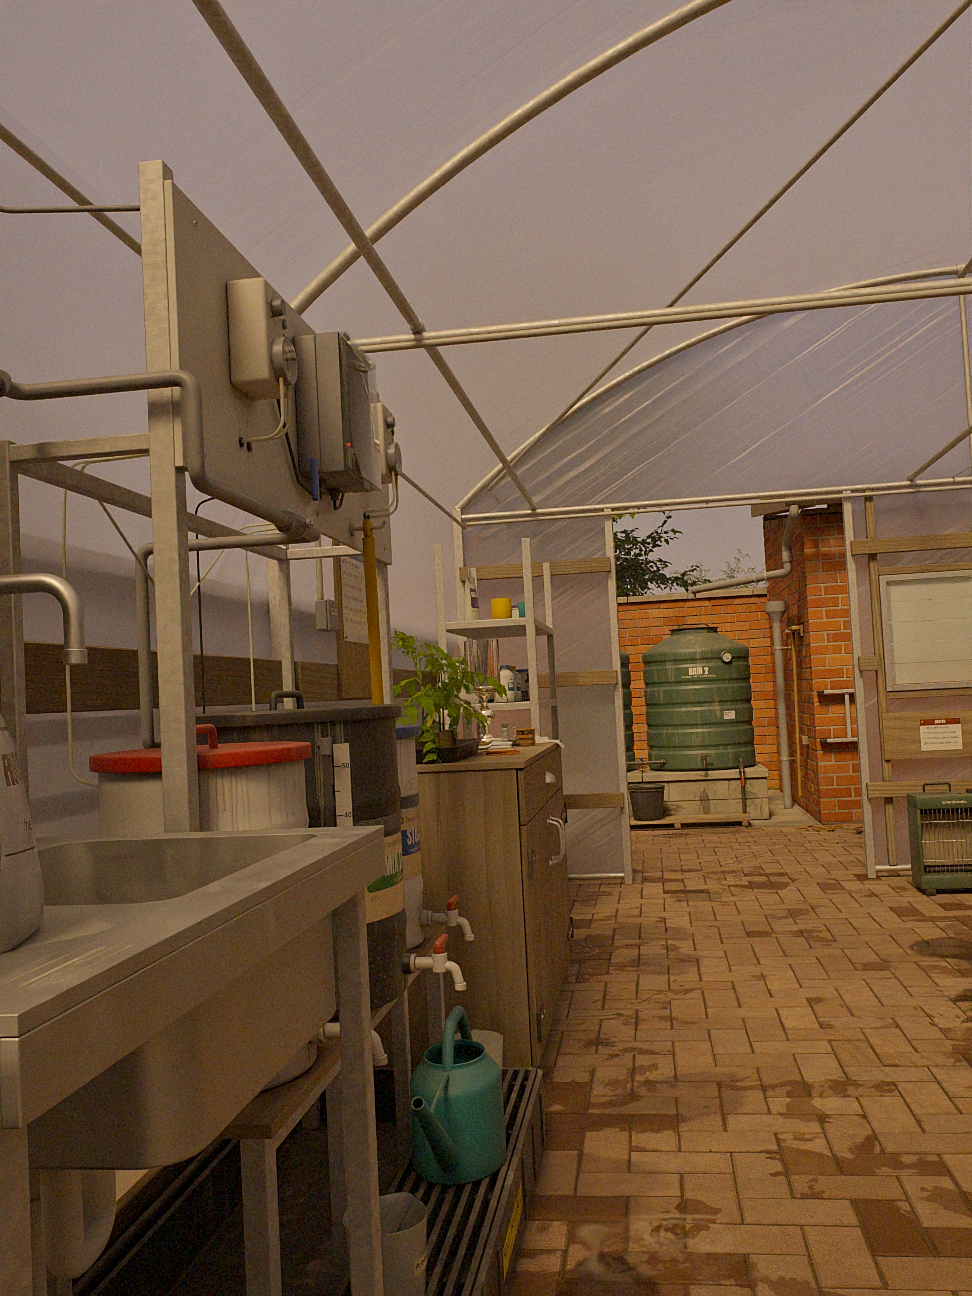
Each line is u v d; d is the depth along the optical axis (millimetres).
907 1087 2755
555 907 3495
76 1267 1121
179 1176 2137
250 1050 1021
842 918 4739
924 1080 2800
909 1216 2101
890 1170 2298
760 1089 2791
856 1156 2373
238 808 1525
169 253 1474
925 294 2764
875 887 5377
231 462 1635
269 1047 1069
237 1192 2211
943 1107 2617
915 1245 1991
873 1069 2894
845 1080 2826
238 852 1340
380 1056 1593
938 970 3817
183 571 1471
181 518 1474
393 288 2678
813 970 3904
